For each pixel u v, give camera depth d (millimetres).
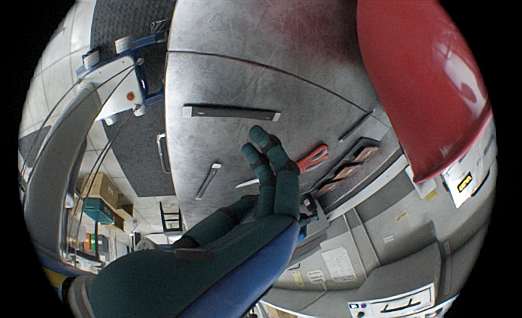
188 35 76
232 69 113
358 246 491
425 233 229
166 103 114
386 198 405
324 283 620
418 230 260
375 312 168
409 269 193
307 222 326
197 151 178
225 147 191
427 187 232
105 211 904
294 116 188
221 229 80
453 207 138
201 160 194
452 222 127
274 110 169
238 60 109
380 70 76
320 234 547
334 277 574
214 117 148
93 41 237
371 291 247
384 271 304
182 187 228
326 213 675
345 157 369
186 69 98
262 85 137
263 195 120
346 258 534
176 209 2139
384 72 71
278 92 150
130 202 1542
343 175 449
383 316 137
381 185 421
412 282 133
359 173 492
